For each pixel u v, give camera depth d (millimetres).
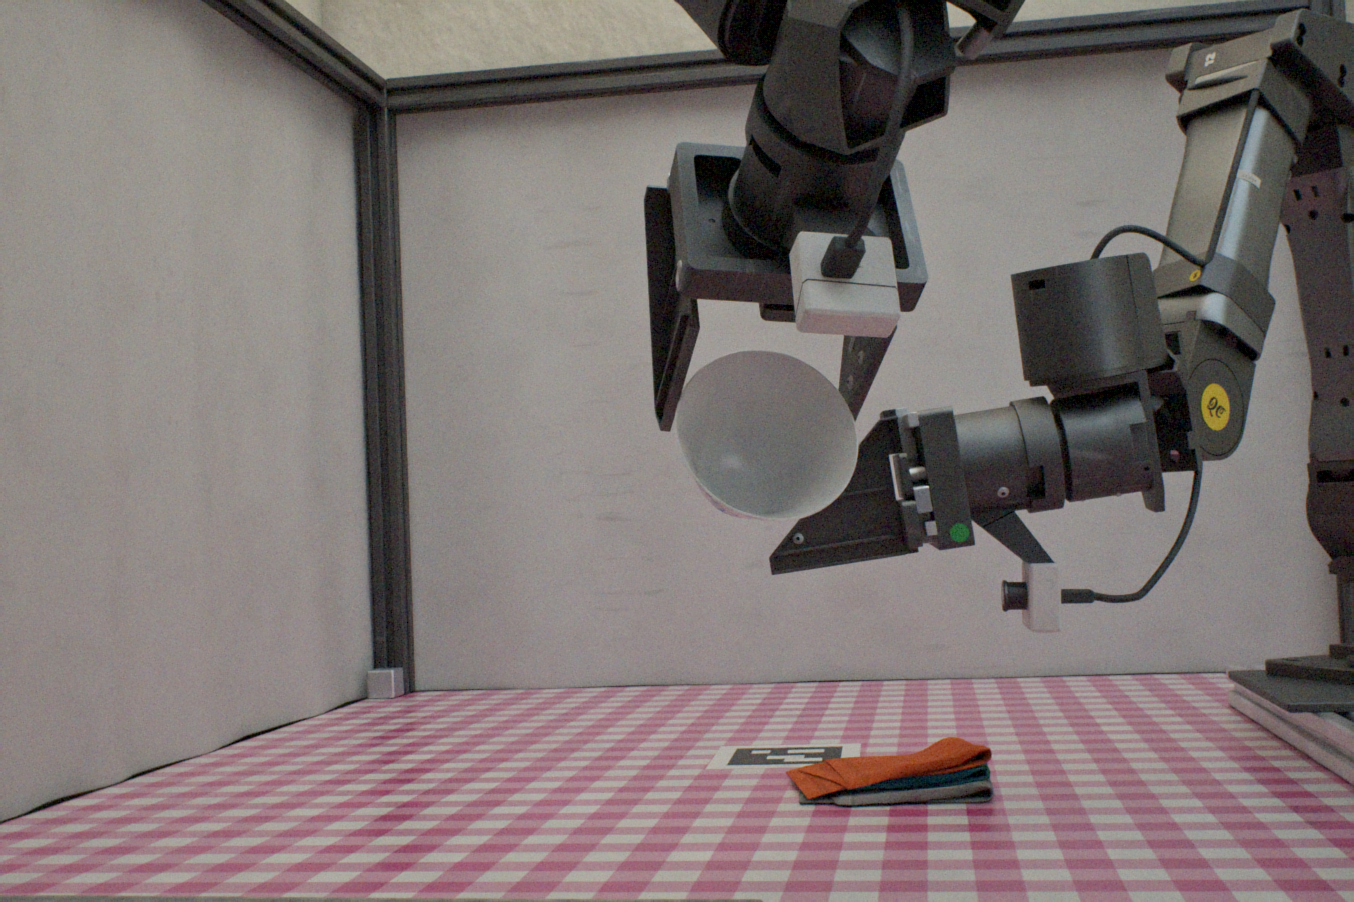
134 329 1106
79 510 1018
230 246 1274
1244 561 1429
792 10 565
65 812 935
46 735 977
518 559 1535
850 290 569
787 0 571
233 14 1248
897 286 635
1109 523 1455
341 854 780
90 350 1036
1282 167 907
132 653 1083
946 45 561
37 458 980
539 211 1552
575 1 1585
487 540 1545
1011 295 1473
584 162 1547
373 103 1524
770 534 1502
